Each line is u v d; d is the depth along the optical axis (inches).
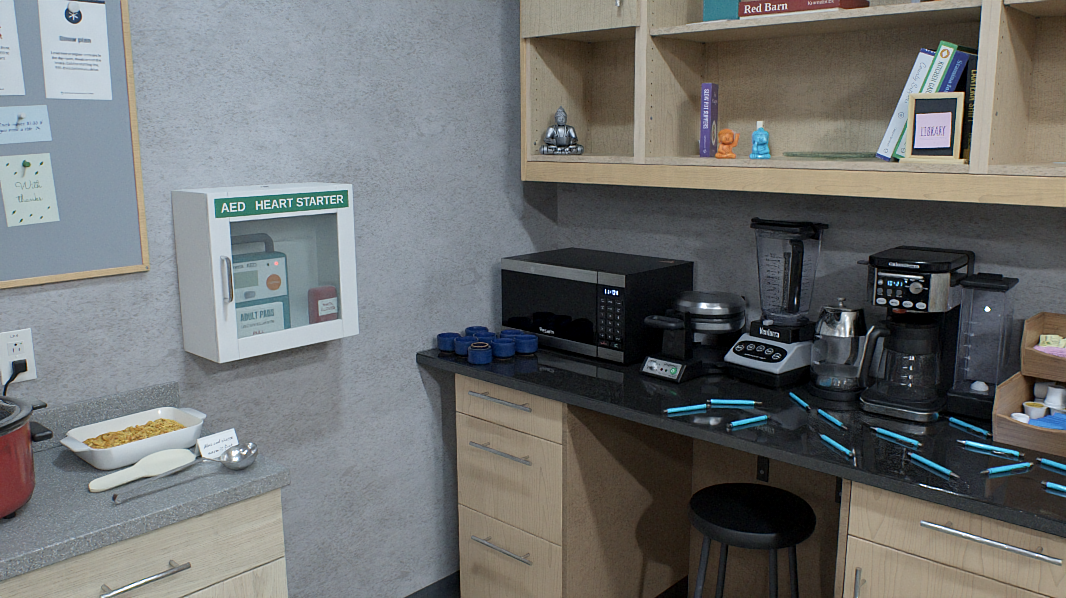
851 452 71.43
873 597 70.67
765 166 86.33
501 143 112.80
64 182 73.94
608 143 114.27
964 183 73.62
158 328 82.15
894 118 78.84
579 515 95.39
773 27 86.77
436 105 103.96
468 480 104.32
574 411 92.40
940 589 66.74
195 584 66.71
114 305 78.82
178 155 81.50
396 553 108.14
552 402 92.78
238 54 84.64
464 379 102.17
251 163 87.15
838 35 91.34
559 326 105.48
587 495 96.02
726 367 95.95
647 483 104.76
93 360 78.02
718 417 81.67
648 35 93.96
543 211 120.44
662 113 97.66
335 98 93.46
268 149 88.35
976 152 72.75
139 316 80.66
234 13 83.79
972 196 73.32
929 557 67.00
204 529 66.73
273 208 81.55
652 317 94.80
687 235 108.36
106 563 61.33
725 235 104.65
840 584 72.56
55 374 75.73
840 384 85.98
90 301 77.20
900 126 78.57
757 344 92.54
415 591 111.36
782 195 98.81
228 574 68.75
